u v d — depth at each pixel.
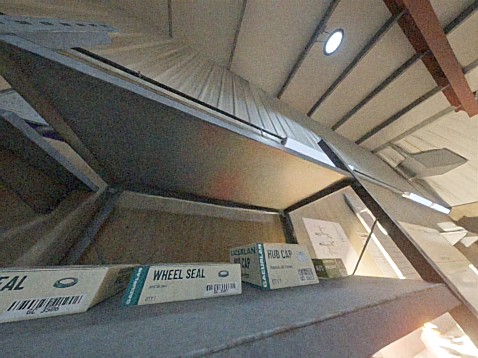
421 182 3.970
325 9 2.126
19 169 0.279
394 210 1.697
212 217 0.543
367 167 2.815
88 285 0.130
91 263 0.327
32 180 0.305
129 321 0.101
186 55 2.036
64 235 0.336
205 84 1.530
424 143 4.064
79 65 0.164
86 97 0.207
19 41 0.146
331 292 0.177
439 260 1.217
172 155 0.324
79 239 0.329
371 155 4.394
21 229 0.313
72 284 0.126
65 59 0.160
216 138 0.280
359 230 0.997
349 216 1.066
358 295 0.161
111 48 1.072
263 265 0.218
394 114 3.707
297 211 0.812
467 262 1.553
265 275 0.209
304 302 0.138
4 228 0.303
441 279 0.244
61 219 0.351
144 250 0.386
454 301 0.205
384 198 1.841
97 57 0.815
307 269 0.252
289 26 2.258
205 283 0.169
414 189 3.862
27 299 0.112
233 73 2.739
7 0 0.875
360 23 2.238
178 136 0.274
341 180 0.439
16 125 0.216
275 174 0.402
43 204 0.337
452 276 1.123
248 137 0.249
